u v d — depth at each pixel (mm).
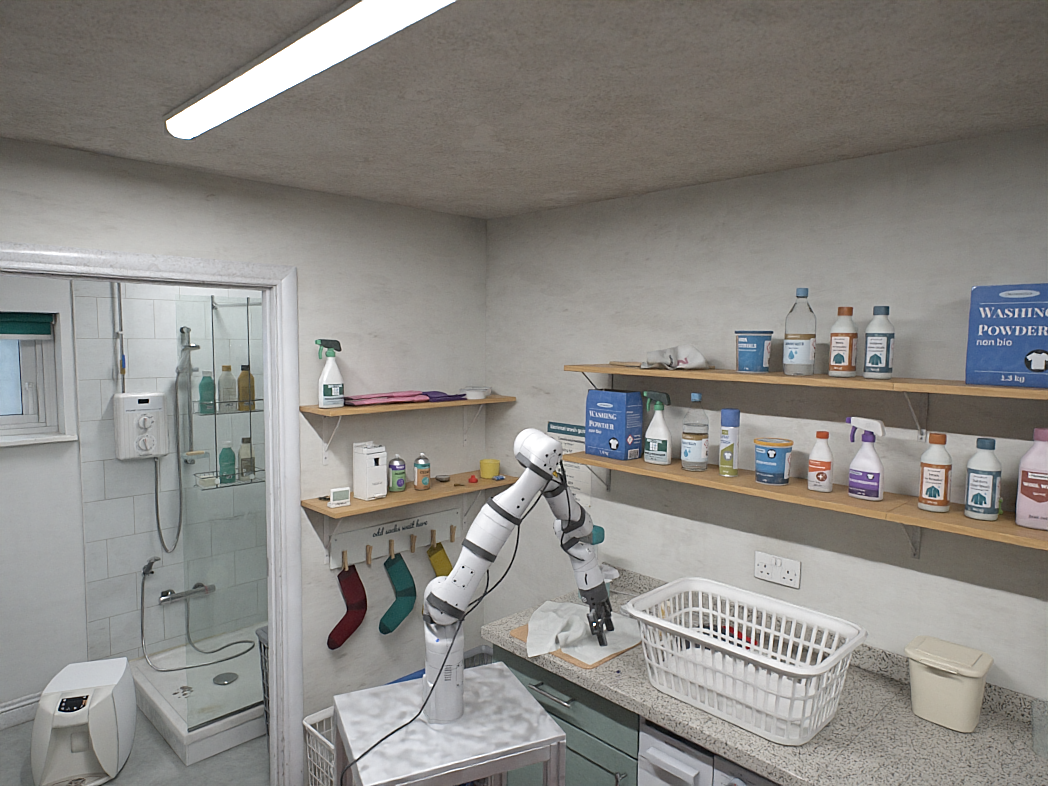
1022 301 1560
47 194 1936
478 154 1951
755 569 2223
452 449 3014
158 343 3580
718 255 2267
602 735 1966
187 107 1535
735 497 2270
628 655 2056
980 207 1751
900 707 1795
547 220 2799
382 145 1871
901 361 1896
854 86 1402
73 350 3330
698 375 2057
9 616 3232
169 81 1420
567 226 2725
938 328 1829
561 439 2807
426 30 1161
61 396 3352
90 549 3433
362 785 1429
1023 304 1559
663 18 1108
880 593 1968
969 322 1636
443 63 1300
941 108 1534
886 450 1935
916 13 1089
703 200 2296
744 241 2201
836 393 2023
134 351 3505
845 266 1987
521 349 2946
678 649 2021
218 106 1443
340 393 2440
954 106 1521
